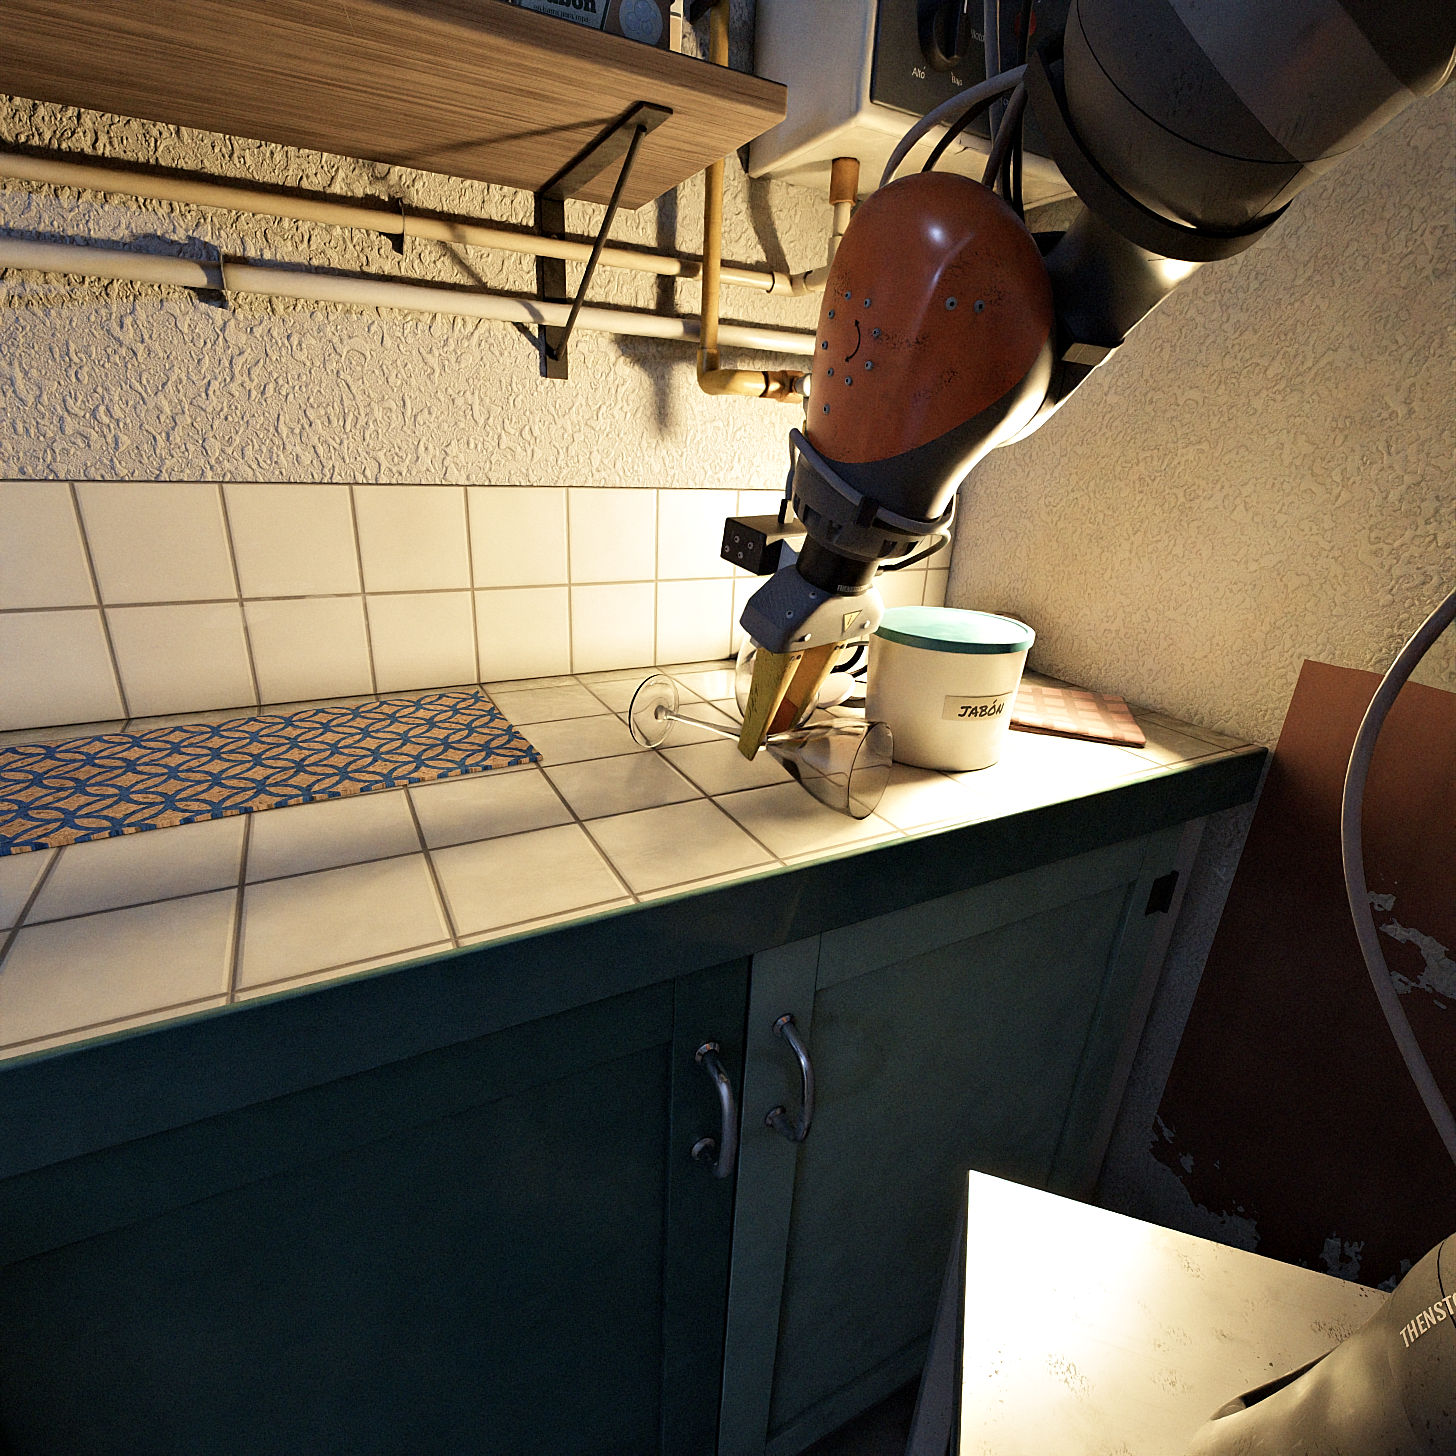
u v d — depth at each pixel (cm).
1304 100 27.7
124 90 55.0
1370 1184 76.4
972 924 67.4
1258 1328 42.8
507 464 82.5
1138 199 33.2
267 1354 48.2
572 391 83.1
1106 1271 45.6
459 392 78.0
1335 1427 28.6
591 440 85.8
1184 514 84.4
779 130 77.5
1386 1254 75.8
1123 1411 38.8
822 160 78.8
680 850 54.4
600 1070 53.4
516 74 50.3
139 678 72.2
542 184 72.4
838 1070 66.5
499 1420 60.9
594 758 69.2
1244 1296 44.5
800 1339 79.1
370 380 74.0
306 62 49.7
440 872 50.2
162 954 41.3
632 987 49.1
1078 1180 97.4
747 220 85.8
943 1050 73.4
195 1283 44.1
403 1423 55.9
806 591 53.1
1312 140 29.0
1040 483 100.3
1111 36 29.4
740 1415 77.0
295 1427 51.2
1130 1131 100.8
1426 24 25.6
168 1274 43.1
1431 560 66.1
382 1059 42.3
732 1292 68.9
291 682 78.5
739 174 83.7
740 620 55.0
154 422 67.4
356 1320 50.6
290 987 39.3
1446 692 66.3
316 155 66.5
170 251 64.1
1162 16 27.8
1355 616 71.6
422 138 62.1
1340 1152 78.5
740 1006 56.8
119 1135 36.9
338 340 71.7
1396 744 70.0
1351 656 72.3
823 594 52.9
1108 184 33.1
